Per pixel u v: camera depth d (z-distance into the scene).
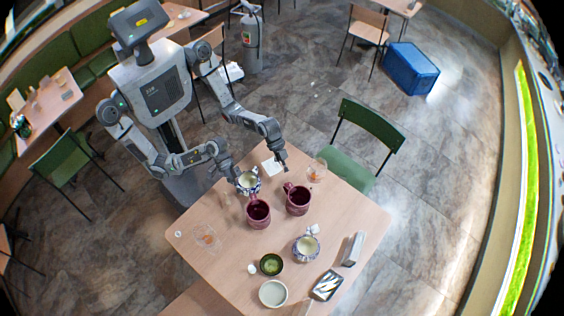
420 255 1.650
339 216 1.053
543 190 1.108
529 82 1.943
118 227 1.722
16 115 1.392
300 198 1.090
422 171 2.052
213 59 1.053
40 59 1.671
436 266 1.592
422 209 1.856
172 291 1.502
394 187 1.967
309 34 3.158
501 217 1.598
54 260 1.490
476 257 1.594
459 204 1.870
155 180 1.959
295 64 2.773
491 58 3.435
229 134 2.220
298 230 1.020
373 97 2.527
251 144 2.167
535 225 1.062
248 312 0.837
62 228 1.658
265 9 3.567
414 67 2.374
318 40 3.081
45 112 1.385
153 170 1.008
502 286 1.100
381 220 1.041
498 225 1.574
